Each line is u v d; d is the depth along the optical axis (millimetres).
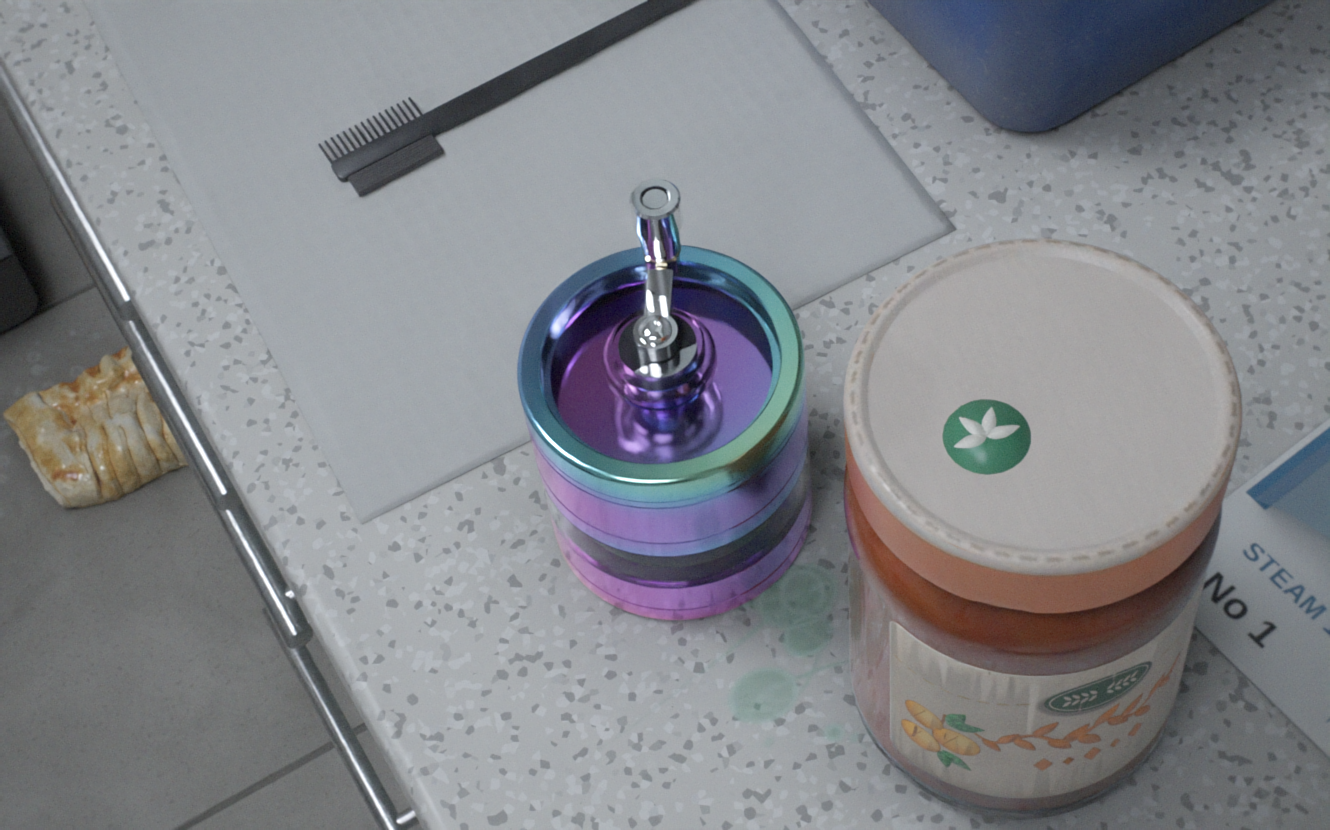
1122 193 572
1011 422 399
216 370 565
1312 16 600
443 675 513
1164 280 412
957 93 595
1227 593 507
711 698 505
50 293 1733
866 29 610
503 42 617
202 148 604
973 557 385
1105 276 415
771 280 566
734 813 489
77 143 609
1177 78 592
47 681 1549
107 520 1616
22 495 1634
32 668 1555
